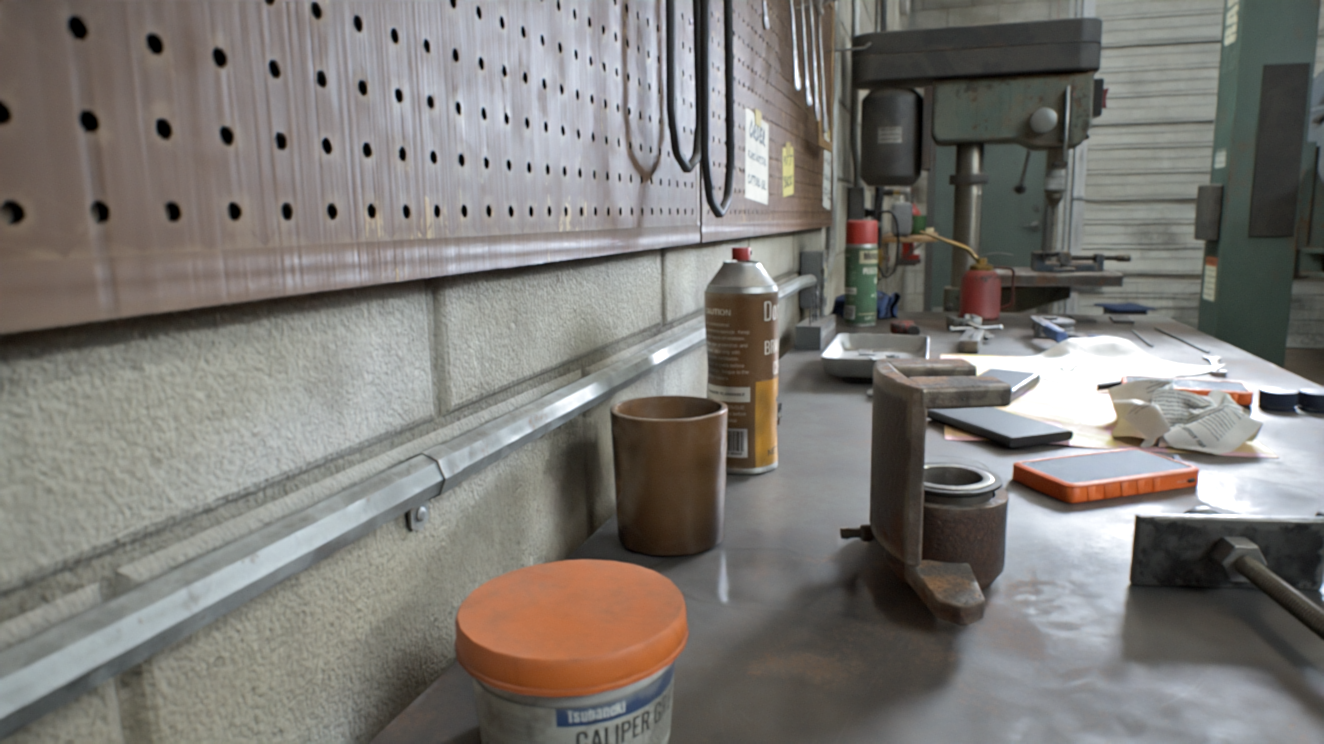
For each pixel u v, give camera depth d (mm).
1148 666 424
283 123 311
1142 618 474
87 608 270
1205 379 1136
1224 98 3881
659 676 348
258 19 297
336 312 381
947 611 451
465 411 496
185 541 309
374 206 364
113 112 246
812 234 1841
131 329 282
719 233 947
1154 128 6895
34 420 252
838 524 631
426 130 399
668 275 853
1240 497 670
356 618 401
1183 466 705
